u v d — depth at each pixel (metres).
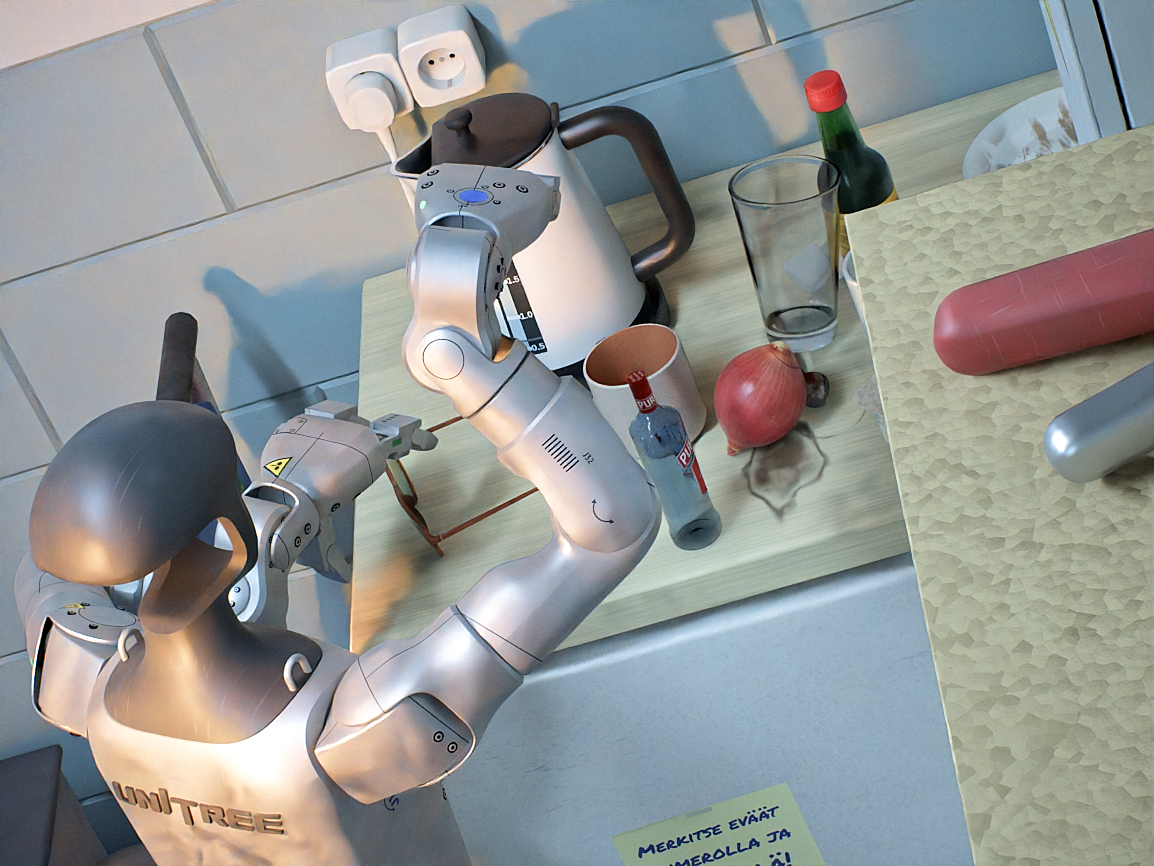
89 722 2.067
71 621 2.115
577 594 1.951
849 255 2.420
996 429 0.895
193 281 2.802
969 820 0.777
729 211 2.689
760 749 2.419
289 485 2.274
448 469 2.525
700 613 2.365
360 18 2.652
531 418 1.927
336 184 2.750
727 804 2.451
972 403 0.909
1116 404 0.848
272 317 2.827
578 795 2.441
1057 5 1.373
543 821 2.456
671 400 2.408
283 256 2.789
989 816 0.776
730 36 2.674
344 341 2.845
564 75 2.691
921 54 2.691
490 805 2.444
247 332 2.836
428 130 2.718
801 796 2.450
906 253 0.980
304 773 1.968
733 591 2.326
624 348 2.464
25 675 3.064
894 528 2.296
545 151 2.459
